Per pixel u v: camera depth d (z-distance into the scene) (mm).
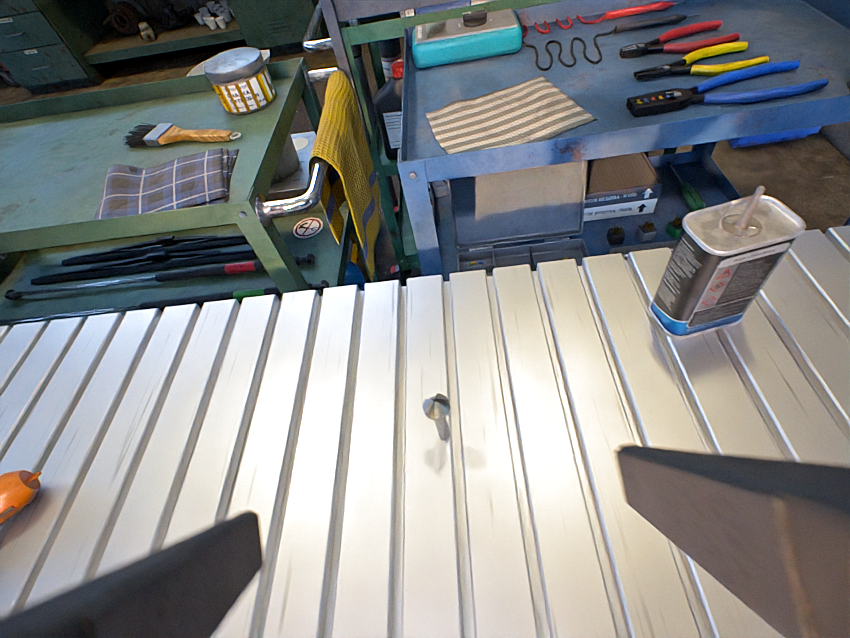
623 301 426
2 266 1126
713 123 499
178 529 352
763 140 1762
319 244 1035
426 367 412
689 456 76
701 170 1000
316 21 1022
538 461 343
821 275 412
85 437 419
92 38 3327
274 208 582
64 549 355
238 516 92
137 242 1146
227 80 739
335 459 369
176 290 1007
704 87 570
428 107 664
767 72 577
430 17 891
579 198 853
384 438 374
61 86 3352
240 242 1075
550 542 308
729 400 352
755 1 720
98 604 54
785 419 337
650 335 399
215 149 708
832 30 626
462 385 394
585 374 384
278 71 852
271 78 862
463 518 337
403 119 601
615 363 397
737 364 377
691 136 511
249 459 380
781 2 703
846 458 315
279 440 387
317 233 1062
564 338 410
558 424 359
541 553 304
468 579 312
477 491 336
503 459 348
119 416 428
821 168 1666
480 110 632
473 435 364
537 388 382
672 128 503
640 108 558
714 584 281
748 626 266
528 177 830
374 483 351
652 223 873
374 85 2684
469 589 308
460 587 305
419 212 584
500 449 353
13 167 783
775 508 52
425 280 482
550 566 299
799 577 51
